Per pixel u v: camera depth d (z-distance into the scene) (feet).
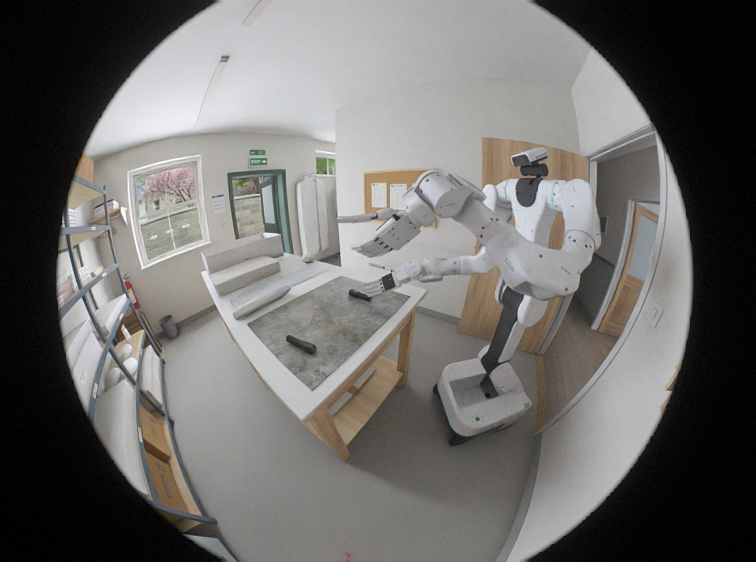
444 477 2.191
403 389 4.467
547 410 2.850
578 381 3.146
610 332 4.088
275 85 3.462
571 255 0.776
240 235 16.940
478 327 5.891
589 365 3.438
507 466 1.989
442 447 2.855
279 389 1.523
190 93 1.809
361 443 3.094
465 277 6.145
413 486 2.111
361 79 4.000
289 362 1.862
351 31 1.712
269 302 2.961
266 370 1.721
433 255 6.582
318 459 2.653
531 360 4.622
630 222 2.506
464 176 4.924
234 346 5.562
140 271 3.851
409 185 6.057
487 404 2.657
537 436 2.244
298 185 9.799
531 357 4.738
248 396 3.846
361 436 3.257
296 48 2.005
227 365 4.690
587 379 3.015
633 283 2.867
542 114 2.546
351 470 2.488
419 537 1.027
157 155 3.109
